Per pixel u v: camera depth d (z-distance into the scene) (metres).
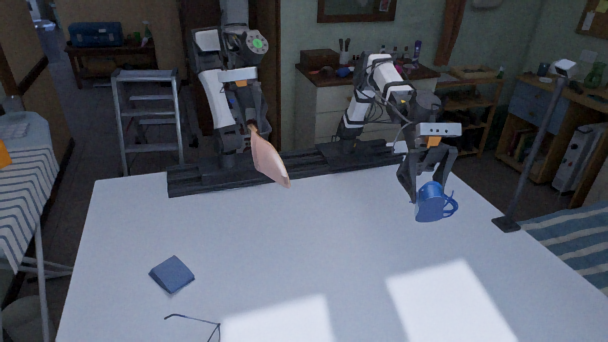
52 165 1.527
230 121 1.246
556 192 3.007
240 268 0.987
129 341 0.802
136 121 3.103
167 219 1.146
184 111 3.097
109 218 1.141
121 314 0.858
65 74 5.006
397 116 0.926
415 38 2.984
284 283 0.949
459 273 1.001
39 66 2.796
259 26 3.210
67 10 4.522
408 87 0.982
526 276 1.001
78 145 3.381
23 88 2.446
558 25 3.108
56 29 7.175
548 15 3.177
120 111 2.699
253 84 0.947
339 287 0.945
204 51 1.169
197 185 1.253
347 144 1.424
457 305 0.912
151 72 2.791
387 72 1.026
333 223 1.158
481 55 3.272
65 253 2.253
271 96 3.158
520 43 3.343
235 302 0.895
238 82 0.930
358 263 1.018
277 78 2.815
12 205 1.197
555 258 1.064
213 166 1.329
